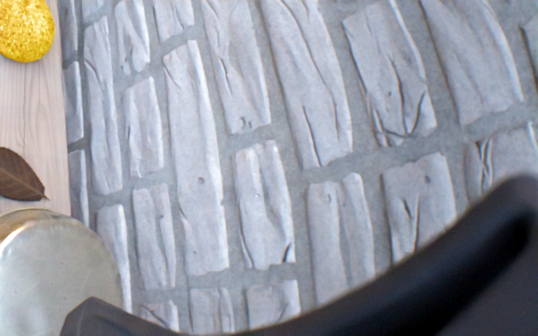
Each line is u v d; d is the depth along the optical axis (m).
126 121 0.481
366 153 0.258
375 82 0.259
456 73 0.206
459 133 0.201
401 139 0.237
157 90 0.453
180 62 0.429
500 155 0.172
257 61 0.351
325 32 0.299
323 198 0.279
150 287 0.405
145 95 0.463
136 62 0.485
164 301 0.388
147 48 0.474
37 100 0.423
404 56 0.243
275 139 0.327
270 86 0.339
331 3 0.299
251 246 0.322
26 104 0.415
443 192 0.202
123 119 0.490
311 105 0.300
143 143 0.454
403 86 0.241
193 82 0.412
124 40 0.512
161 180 0.426
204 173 0.379
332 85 0.288
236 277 0.329
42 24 0.410
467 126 0.197
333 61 0.290
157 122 0.442
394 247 0.223
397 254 0.220
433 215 0.205
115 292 0.293
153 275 0.404
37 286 0.262
